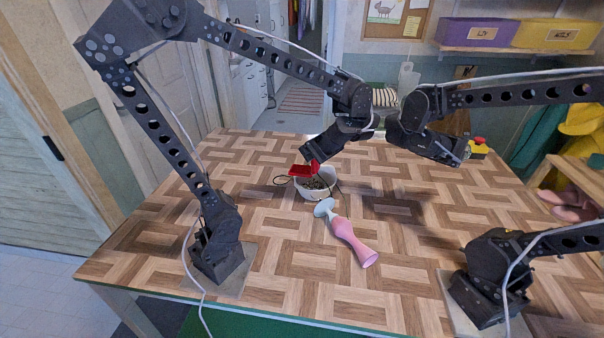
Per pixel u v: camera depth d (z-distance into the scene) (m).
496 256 0.449
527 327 0.512
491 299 0.494
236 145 1.143
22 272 1.613
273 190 0.888
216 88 1.928
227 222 0.519
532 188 1.173
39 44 0.790
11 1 0.715
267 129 3.233
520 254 0.427
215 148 1.122
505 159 1.837
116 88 0.328
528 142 1.454
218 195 0.532
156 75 1.406
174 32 0.309
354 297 0.581
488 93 0.432
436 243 0.702
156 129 0.379
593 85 0.307
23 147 1.058
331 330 1.124
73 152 0.912
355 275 0.625
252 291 0.593
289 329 1.128
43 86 0.801
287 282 0.611
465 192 0.876
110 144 1.074
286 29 4.356
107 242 0.709
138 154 1.332
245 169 0.992
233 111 2.079
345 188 0.896
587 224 0.342
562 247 0.383
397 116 0.582
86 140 0.968
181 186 0.908
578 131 1.116
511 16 1.388
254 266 0.646
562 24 1.185
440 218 0.778
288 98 4.111
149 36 0.299
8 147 1.074
